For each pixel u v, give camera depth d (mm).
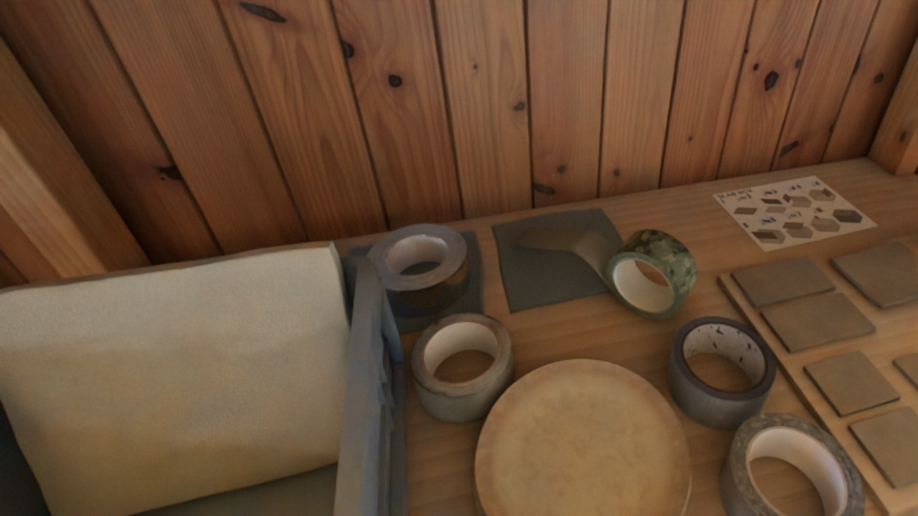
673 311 579
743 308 613
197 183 637
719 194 831
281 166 657
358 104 639
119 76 546
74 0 498
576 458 445
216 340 401
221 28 547
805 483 458
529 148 749
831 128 904
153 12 522
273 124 621
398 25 597
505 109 699
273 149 642
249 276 398
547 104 713
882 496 439
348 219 729
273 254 399
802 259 678
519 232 739
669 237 587
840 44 800
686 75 752
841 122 902
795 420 455
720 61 755
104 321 377
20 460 390
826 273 667
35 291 361
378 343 400
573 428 467
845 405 502
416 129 679
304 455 441
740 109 819
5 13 488
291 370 422
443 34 617
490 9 616
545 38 657
